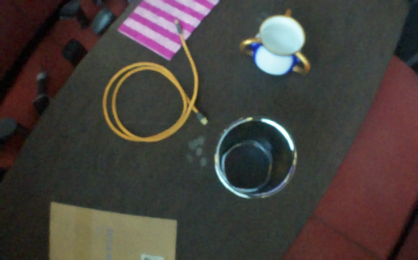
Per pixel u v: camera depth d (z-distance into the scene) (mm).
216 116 710
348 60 735
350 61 734
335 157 682
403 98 999
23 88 1048
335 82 722
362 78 723
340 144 688
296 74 728
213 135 701
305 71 649
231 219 659
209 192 674
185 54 747
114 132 709
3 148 997
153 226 655
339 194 934
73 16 947
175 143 699
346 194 933
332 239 902
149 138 696
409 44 1384
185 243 650
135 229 655
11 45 914
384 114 987
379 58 735
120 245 647
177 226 659
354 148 965
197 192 674
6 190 682
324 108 708
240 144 687
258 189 662
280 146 576
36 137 712
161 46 749
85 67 749
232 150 685
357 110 705
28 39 988
